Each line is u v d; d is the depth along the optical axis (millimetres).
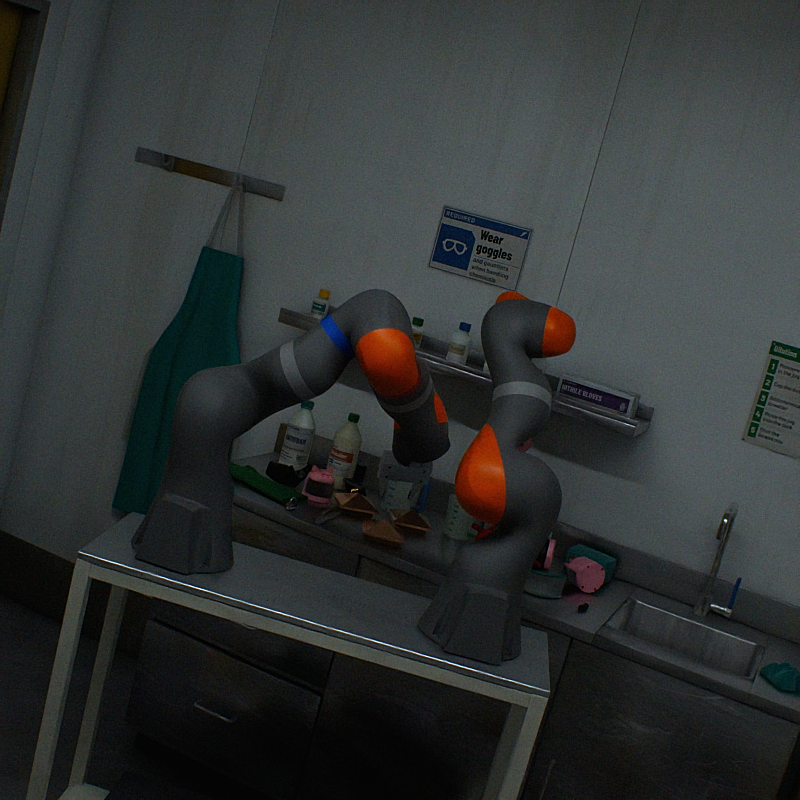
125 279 4129
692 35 3346
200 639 3770
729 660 3242
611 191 3464
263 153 3894
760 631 3342
